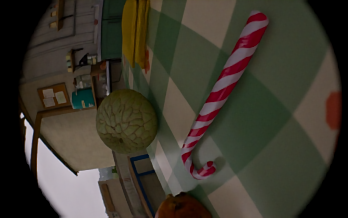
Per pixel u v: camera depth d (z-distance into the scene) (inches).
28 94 59.85
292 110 2.19
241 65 2.84
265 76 2.68
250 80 3.06
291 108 2.21
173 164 8.02
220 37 3.62
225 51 3.57
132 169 49.31
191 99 5.40
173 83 6.50
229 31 3.29
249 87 3.11
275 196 2.47
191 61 5.03
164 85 7.43
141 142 7.73
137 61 9.24
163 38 6.78
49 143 95.52
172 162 8.10
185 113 5.94
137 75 12.53
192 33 4.68
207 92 4.53
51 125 86.98
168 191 10.03
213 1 3.46
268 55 2.50
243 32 2.51
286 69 2.19
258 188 3.00
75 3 47.49
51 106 77.35
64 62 67.02
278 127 2.52
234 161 3.80
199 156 5.45
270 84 2.60
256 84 2.92
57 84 72.38
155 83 8.58
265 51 2.54
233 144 3.80
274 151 2.62
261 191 2.90
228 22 3.23
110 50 57.48
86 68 78.27
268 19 2.11
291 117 2.23
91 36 67.18
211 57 4.10
